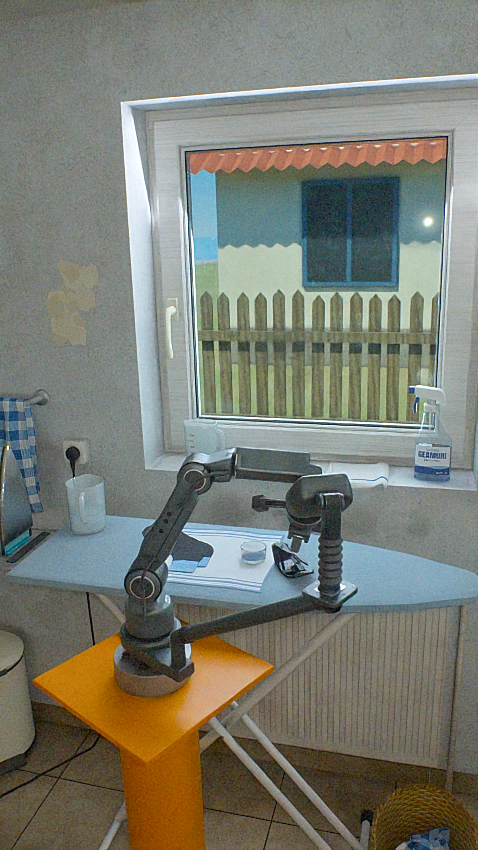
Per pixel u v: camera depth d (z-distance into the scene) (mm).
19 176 1786
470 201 1646
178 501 1146
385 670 1800
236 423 1981
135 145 1760
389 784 1986
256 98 1674
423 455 1752
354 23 1482
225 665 1303
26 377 1948
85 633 2148
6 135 1764
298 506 935
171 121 1780
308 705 1899
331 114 1674
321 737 1917
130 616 1214
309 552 1559
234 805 1929
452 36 1440
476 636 1804
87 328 1855
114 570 1500
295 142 1728
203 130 1765
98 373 1884
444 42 1447
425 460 1753
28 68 1700
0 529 1609
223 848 1790
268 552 1563
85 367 1889
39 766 2092
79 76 1672
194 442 2018
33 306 1880
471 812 1875
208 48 1576
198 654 1340
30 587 2155
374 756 1889
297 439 1932
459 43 1440
